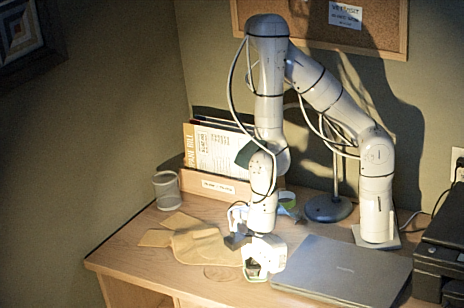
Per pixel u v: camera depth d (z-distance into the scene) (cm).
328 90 169.1
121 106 193.9
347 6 183.8
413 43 184.4
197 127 209.9
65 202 181.6
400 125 200.4
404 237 203.5
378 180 186.4
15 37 150.3
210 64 212.0
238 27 199.0
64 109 172.9
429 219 211.4
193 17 204.2
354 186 218.9
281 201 217.5
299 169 223.0
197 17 203.7
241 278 186.4
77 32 169.9
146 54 198.3
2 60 148.6
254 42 156.6
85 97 179.2
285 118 213.6
